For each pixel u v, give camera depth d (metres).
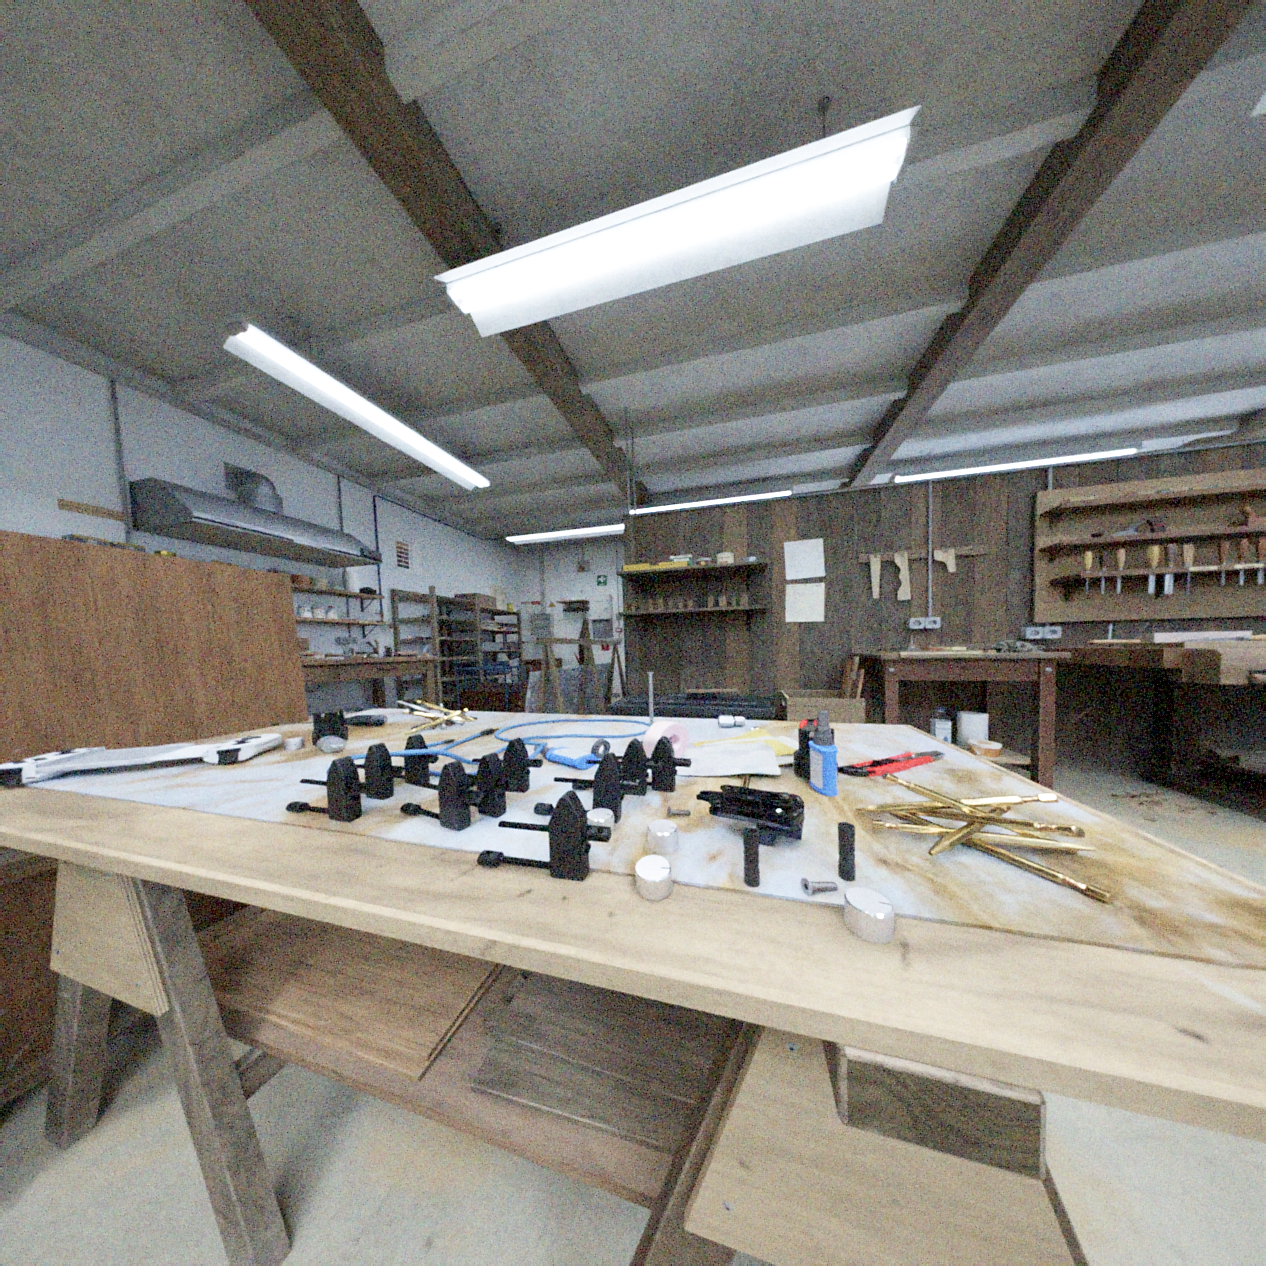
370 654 2.869
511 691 3.420
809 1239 0.222
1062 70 0.994
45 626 0.624
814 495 2.099
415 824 0.319
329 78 0.891
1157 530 1.639
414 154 1.029
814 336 1.745
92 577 0.674
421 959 0.542
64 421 1.750
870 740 0.568
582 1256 0.404
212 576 0.830
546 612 5.249
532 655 5.347
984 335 1.673
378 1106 0.540
